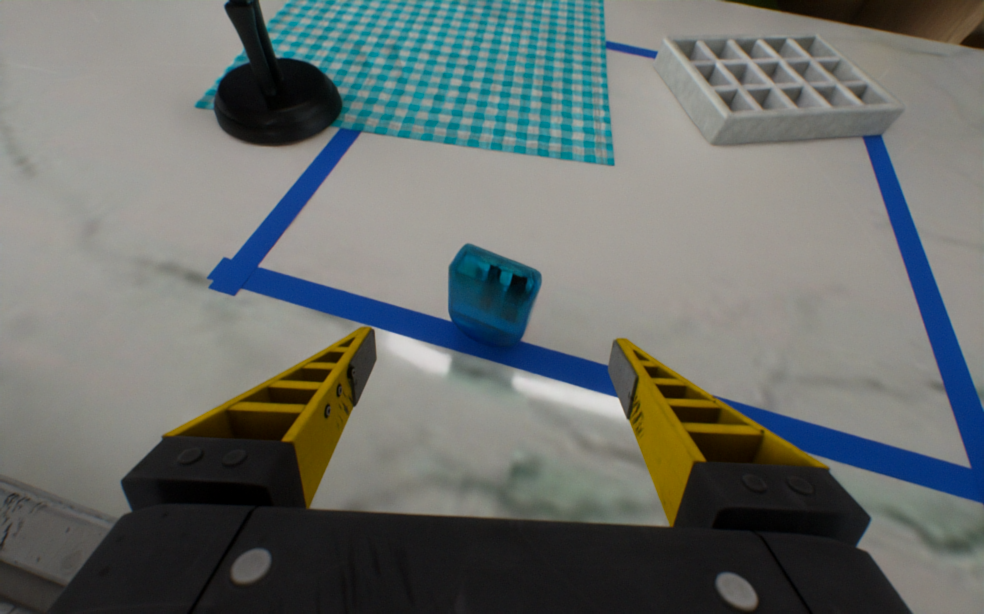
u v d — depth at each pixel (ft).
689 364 0.724
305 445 0.332
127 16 1.248
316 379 0.418
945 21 2.373
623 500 0.599
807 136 1.098
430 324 0.737
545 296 0.784
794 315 0.794
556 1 1.468
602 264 0.835
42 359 0.662
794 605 0.210
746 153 1.061
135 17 1.247
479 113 1.081
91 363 0.663
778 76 1.188
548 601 0.207
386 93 1.103
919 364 0.752
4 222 0.804
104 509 0.555
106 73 1.086
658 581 0.218
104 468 0.582
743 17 1.494
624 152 1.034
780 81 1.183
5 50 1.115
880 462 0.650
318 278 0.776
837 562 0.232
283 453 0.302
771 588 0.217
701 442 0.346
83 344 0.679
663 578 0.220
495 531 0.241
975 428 0.690
